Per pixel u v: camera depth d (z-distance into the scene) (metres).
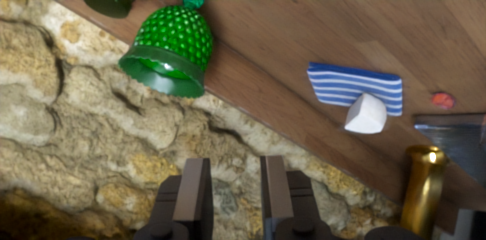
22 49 0.681
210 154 0.900
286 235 0.104
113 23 0.739
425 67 0.733
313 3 0.667
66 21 0.751
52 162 0.739
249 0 0.712
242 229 0.981
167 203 0.129
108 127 0.802
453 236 1.586
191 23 0.636
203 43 0.645
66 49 0.760
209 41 0.656
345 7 0.651
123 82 0.821
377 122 0.843
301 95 1.001
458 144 0.918
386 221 1.291
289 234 0.105
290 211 0.115
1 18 0.686
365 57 0.765
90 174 0.780
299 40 0.781
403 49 0.705
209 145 0.896
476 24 0.587
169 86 0.709
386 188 1.209
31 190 0.714
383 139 1.098
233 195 0.972
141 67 0.691
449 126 0.902
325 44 0.767
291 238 0.103
